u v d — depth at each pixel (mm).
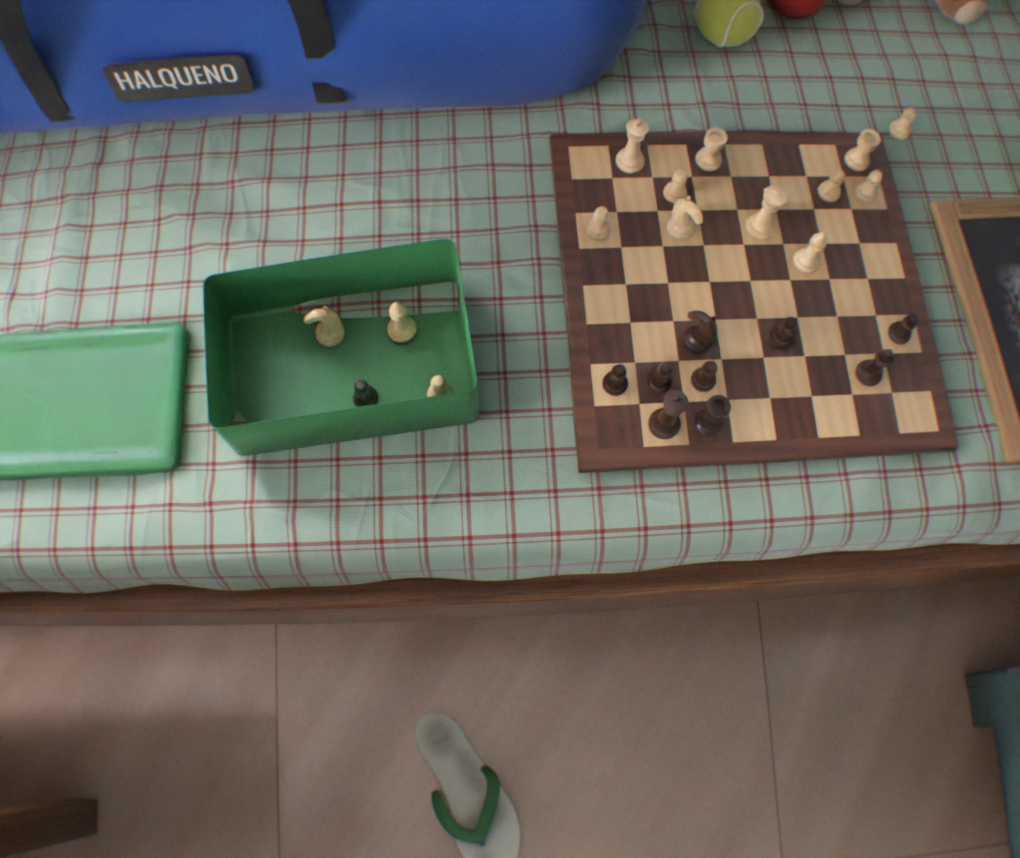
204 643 1104
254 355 757
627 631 1107
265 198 806
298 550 706
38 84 746
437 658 1099
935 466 720
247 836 1027
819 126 833
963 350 752
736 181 797
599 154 807
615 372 703
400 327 740
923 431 718
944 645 1093
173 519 708
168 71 743
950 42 870
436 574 738
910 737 1056
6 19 676
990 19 879
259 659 1098
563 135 814
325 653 1101
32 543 705
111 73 741
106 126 839
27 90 757
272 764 1056
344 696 1083
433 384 709
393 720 1074
